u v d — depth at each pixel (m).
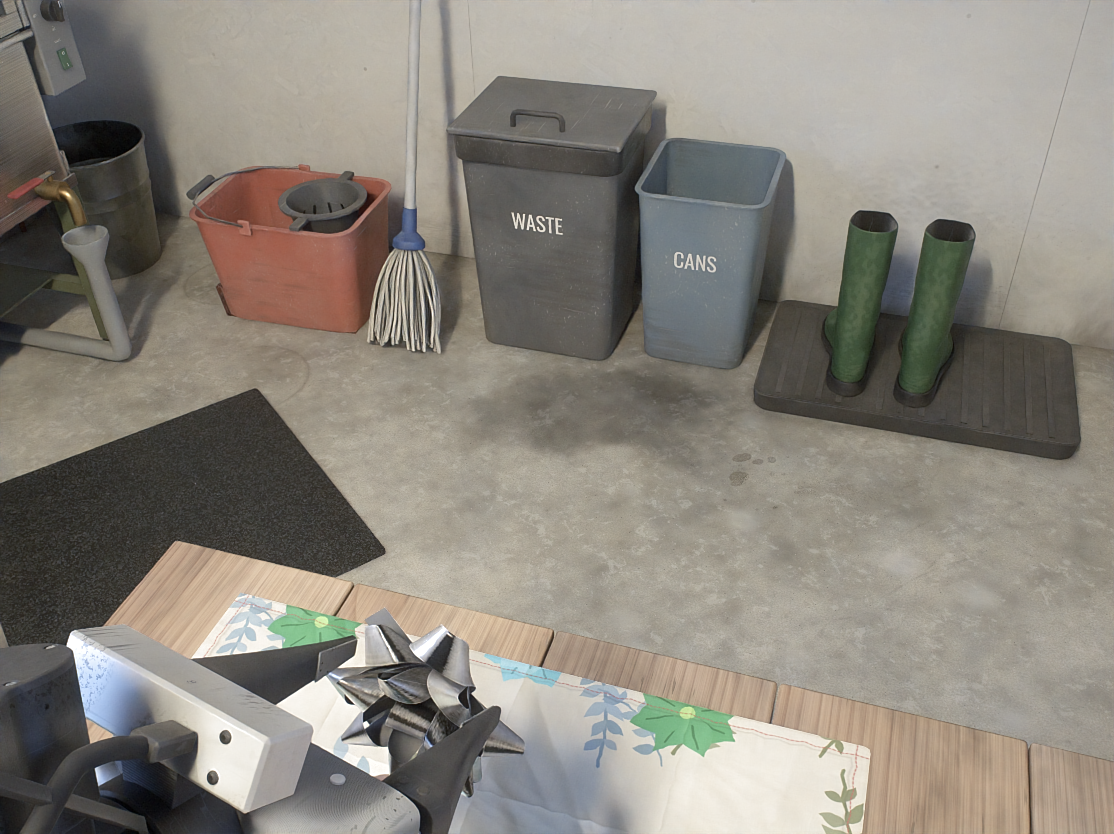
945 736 0.666
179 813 0.349
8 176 2.036
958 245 1.868
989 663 1.649
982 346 2.263
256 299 2.428
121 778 0.359
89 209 2.508
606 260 2.149
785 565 1.824
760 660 1.664
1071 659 1.651
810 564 1.824
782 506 1.940
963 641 1.684
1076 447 2.002
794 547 1.857
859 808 0.628
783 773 0.648
